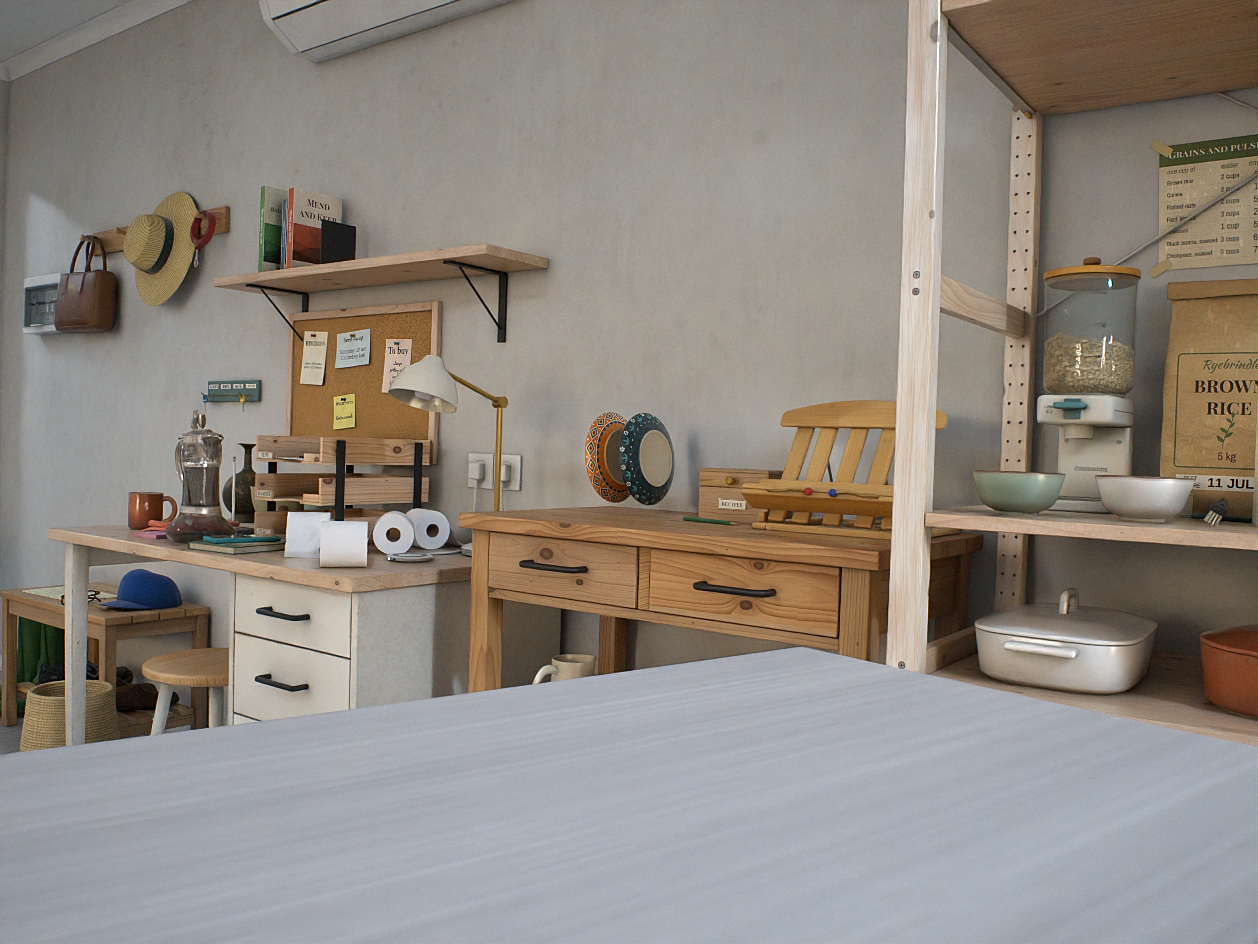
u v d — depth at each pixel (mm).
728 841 329
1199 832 345
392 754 408
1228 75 1510
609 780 386
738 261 2116
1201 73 1509
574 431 2370
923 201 1356
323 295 2909
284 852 307
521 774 390
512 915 272
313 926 261
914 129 1363
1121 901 289
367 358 2771
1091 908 285
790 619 1533
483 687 1907
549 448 2414
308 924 262
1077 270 1529
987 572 1816
